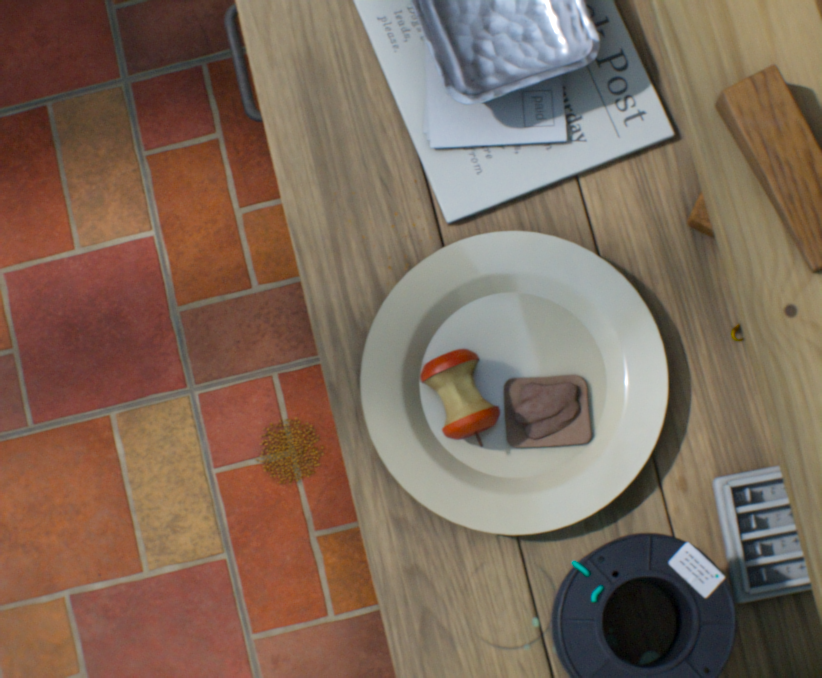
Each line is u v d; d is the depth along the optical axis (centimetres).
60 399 222.9
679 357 132.5
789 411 89.4
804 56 93.1
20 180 228.7
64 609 217.8
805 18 93.5
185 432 221.6
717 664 118.6
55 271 226.2
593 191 135.2
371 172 136.1
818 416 89.3
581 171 134.9
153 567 218.4
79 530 219.6
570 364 132.4
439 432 131.8
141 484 220.5
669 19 93.7
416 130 135.7
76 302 225.3
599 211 134.9
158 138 229.1
